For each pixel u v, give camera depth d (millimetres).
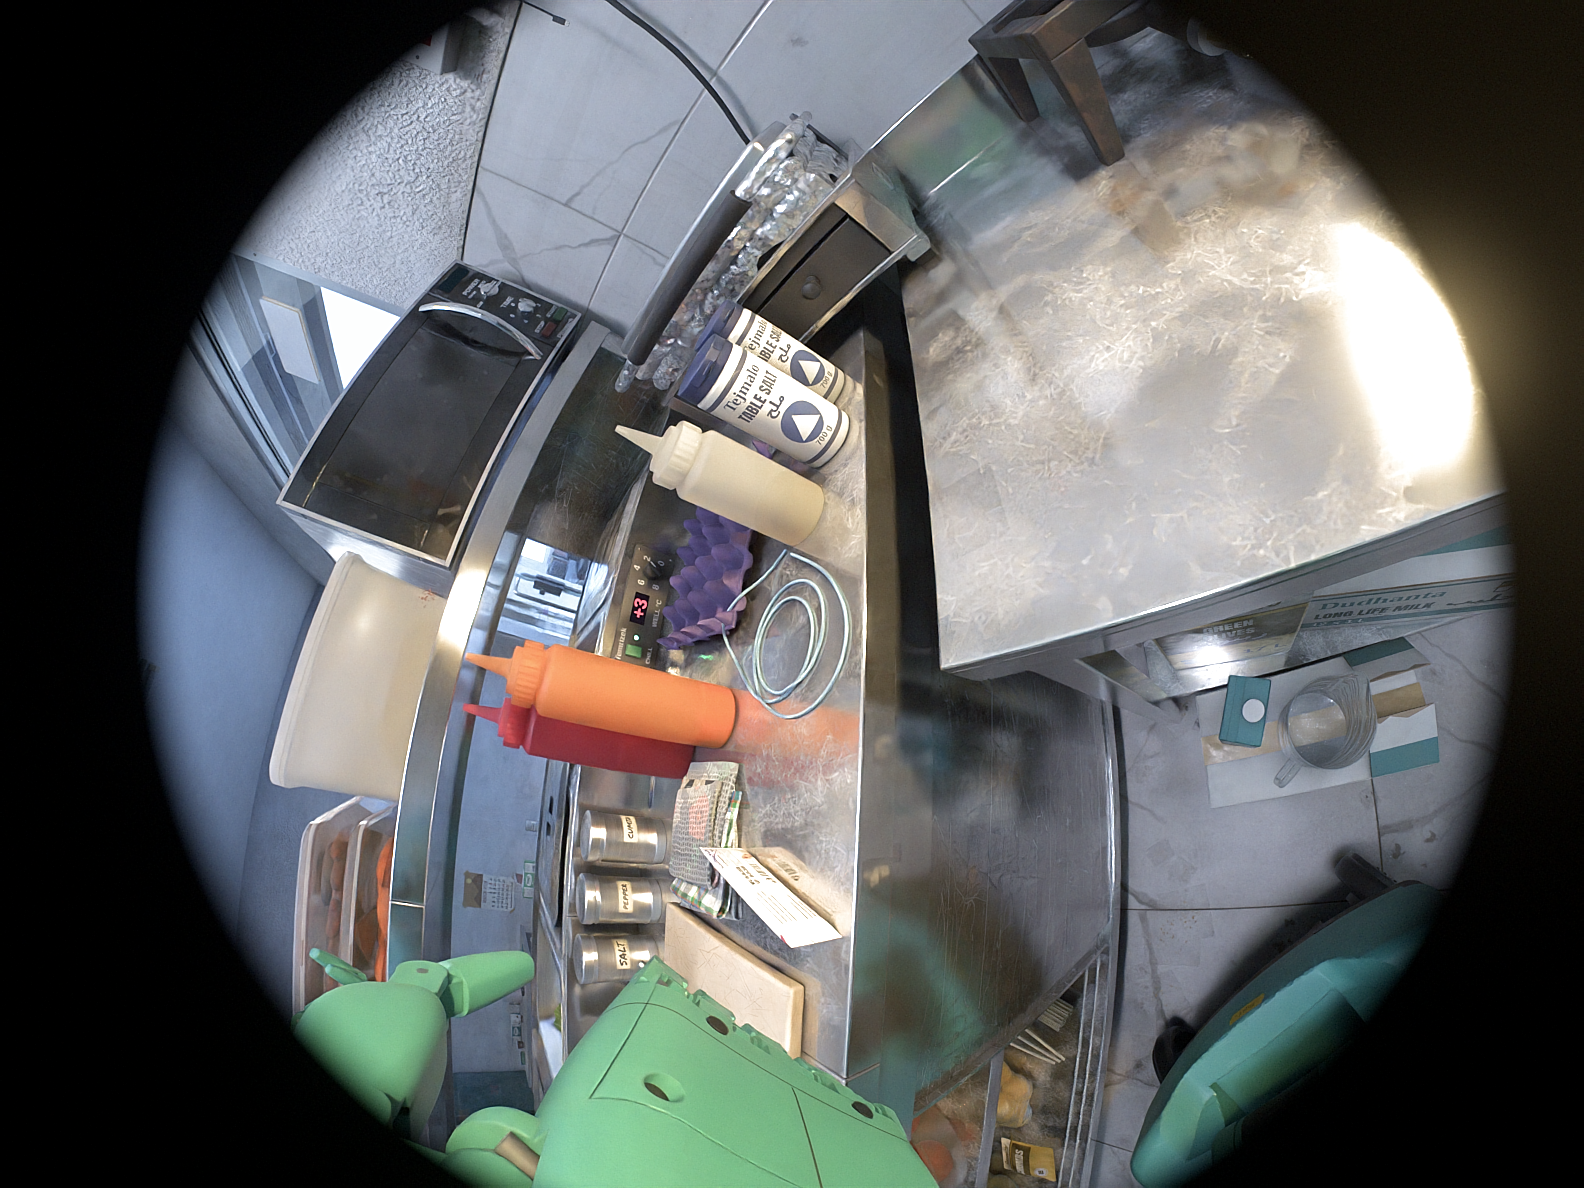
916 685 370
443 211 431
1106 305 226
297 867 1492
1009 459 266
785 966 276
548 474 908
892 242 374
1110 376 216
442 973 54
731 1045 59
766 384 382
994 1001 329
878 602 355
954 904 333
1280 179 122
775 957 288
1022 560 239
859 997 228
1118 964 615
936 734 380
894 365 539
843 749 312
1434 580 241
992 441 281
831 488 434
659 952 433
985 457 282
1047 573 224
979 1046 310
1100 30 167
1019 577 238
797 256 397
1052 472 237
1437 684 330
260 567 1386
